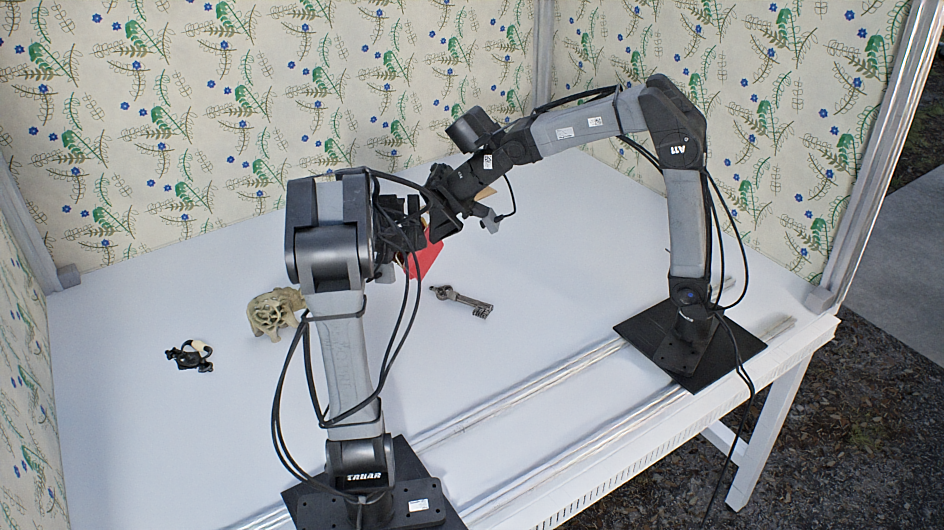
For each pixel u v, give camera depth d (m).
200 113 1.320
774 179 1.245
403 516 0.822
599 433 0.943
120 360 1.122
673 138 0.865
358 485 0.785
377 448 0.753
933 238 2.652
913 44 0.895
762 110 1.213
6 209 1.154
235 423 1.000
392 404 1.028
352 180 0.710
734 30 1.202
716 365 1.040
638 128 0.892
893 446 1.776
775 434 1.439
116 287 1.302
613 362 1.091
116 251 1.364
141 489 0.898
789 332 1.135
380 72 1.507
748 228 1.347
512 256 1.354
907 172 3.151
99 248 1.338
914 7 0.866
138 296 1.275
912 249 2.588
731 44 1.220
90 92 1.176
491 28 1.614
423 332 1.167
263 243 1.421
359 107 1.524
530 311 1.207
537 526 0.863
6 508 0.648
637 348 1.084
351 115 1.523
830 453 1.773
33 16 1.055
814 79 1.093
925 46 0.873
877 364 2.052
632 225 1.440
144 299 1.267
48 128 1.163
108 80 1.184
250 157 1.434
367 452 0.758
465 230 1.440
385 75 1.519
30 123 1.140
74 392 1.057
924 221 2.765
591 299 1.231
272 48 1.336
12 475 0.708
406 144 1.653
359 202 0.695
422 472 0.889
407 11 1.464
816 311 1.170
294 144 1.479
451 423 0.968
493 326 1.176
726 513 1.637
